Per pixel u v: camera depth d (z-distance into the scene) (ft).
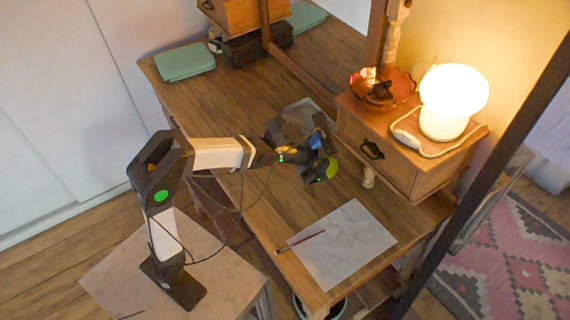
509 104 2.681
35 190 5.866
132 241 3.551
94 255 5.948
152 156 2.397
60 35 4.633
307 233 3.314
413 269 4.463
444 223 3.913
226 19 4.413
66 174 5.877
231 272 3.309
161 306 3.143
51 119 5.211
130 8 4.848
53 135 5.369
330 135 2.986
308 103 4.439
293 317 5.181
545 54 2.330
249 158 2.760
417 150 2.671
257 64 4.985
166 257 2.853
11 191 5.657
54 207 6.254
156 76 4.902
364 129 2.987
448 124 2.575
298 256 3.176
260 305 3.543
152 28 5.165
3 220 5.885
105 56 5.086
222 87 4.700
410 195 2.857
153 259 3.126
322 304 2.913
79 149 5.732
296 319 5.162
